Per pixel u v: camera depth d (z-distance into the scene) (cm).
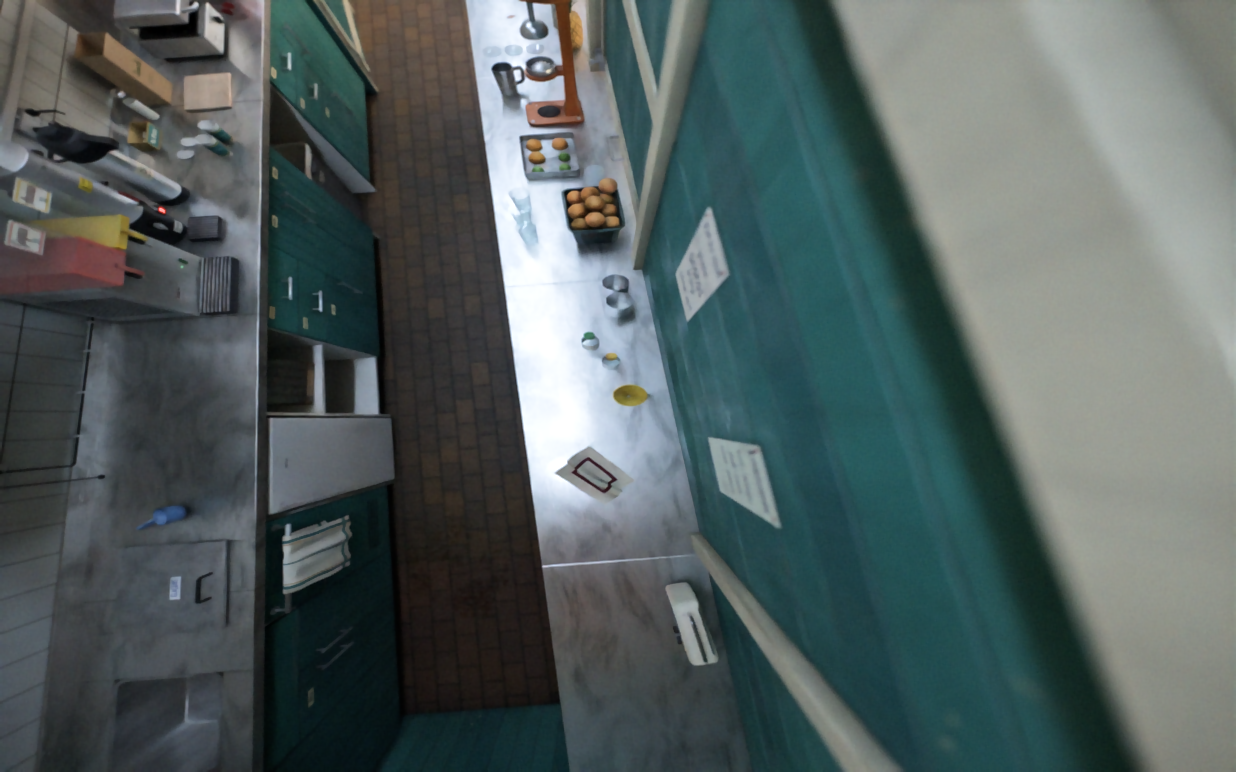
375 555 184.6
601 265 141.1
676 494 123.6
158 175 141.2
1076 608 20.7
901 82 21.8
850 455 37.7
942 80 19.5
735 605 79.7
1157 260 13.4
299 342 172.7
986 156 18.2
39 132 117.0
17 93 125.8
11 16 128.8
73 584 119.1
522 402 130.6
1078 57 14.8
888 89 22.7
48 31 137.9
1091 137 14.5
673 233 87.8
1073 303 15.9
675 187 79.6
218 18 163.5
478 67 161.2
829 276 36.0
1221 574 13.2
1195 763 14.7
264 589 124.1
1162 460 14.2
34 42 133.5
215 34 162.2
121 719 115.1
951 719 30.8
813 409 42.7
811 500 46.8
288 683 128.7
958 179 19.6
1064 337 16.4
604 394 130.9
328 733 140.5
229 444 130.7
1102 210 14.6
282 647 128.9
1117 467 15.5
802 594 54.4
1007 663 25.2
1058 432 17.3
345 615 158.8
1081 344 15.9
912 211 26.2
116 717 114.1
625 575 118.7
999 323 18.9
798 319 42.5
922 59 20.4
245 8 172.3
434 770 157.8
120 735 114.3
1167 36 15.0
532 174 146.3
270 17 178.7
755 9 40.1
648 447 126.9
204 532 124.7
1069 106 15.0
